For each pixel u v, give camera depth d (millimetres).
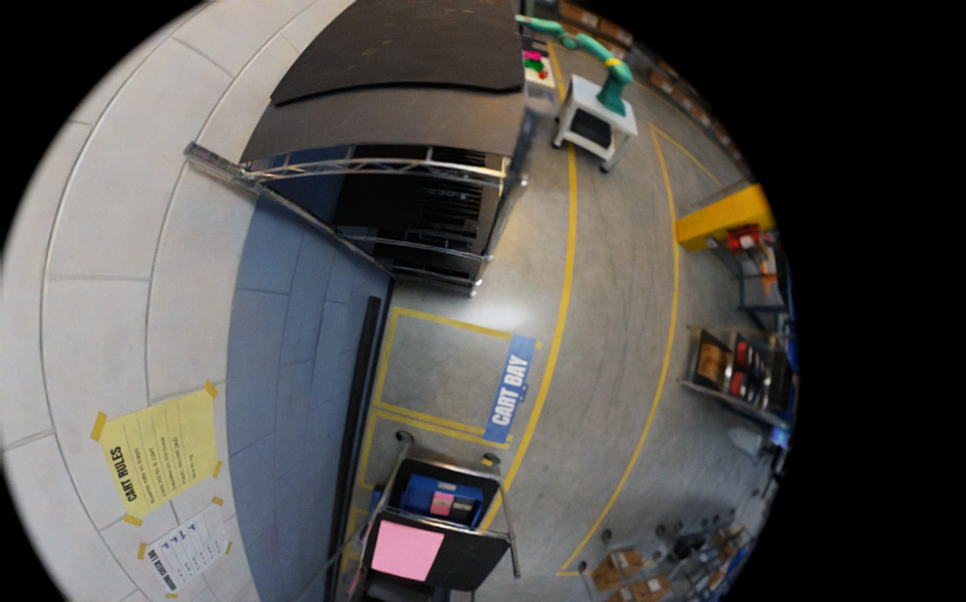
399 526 917
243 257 455
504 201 293
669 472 1205
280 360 692
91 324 173
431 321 1581
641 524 1302
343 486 1482
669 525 1183
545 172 1246
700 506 1022
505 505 1062
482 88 204
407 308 1605
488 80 189
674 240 1001
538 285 1394
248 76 211
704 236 662
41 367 87
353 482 1833
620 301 1251
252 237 459
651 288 1155
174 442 364
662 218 1005
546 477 1517
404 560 941
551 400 1459
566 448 1463
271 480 748
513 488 1584
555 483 1504
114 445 224
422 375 1637
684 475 1140
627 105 493
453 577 913
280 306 632
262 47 172
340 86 236
